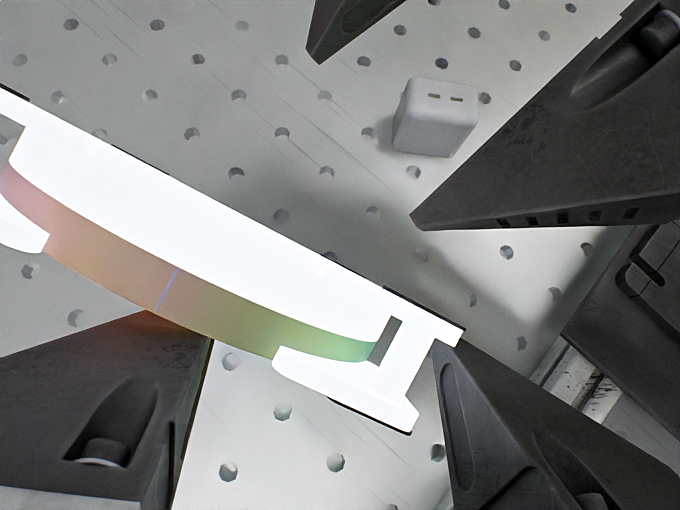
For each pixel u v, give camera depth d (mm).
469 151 362
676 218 83
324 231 329
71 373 64
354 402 89
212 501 274
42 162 87
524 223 93
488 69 386
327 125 354
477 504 82
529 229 349
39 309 293
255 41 368
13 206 88
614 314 287
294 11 380
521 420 81
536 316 330
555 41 404
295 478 283
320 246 326
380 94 367
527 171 83
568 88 76
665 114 66
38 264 300
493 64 388
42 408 56
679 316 281
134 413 63
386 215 338
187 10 369
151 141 334
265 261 85
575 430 82
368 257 328
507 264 338
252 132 345
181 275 81
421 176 351
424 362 312
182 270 81
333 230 330
